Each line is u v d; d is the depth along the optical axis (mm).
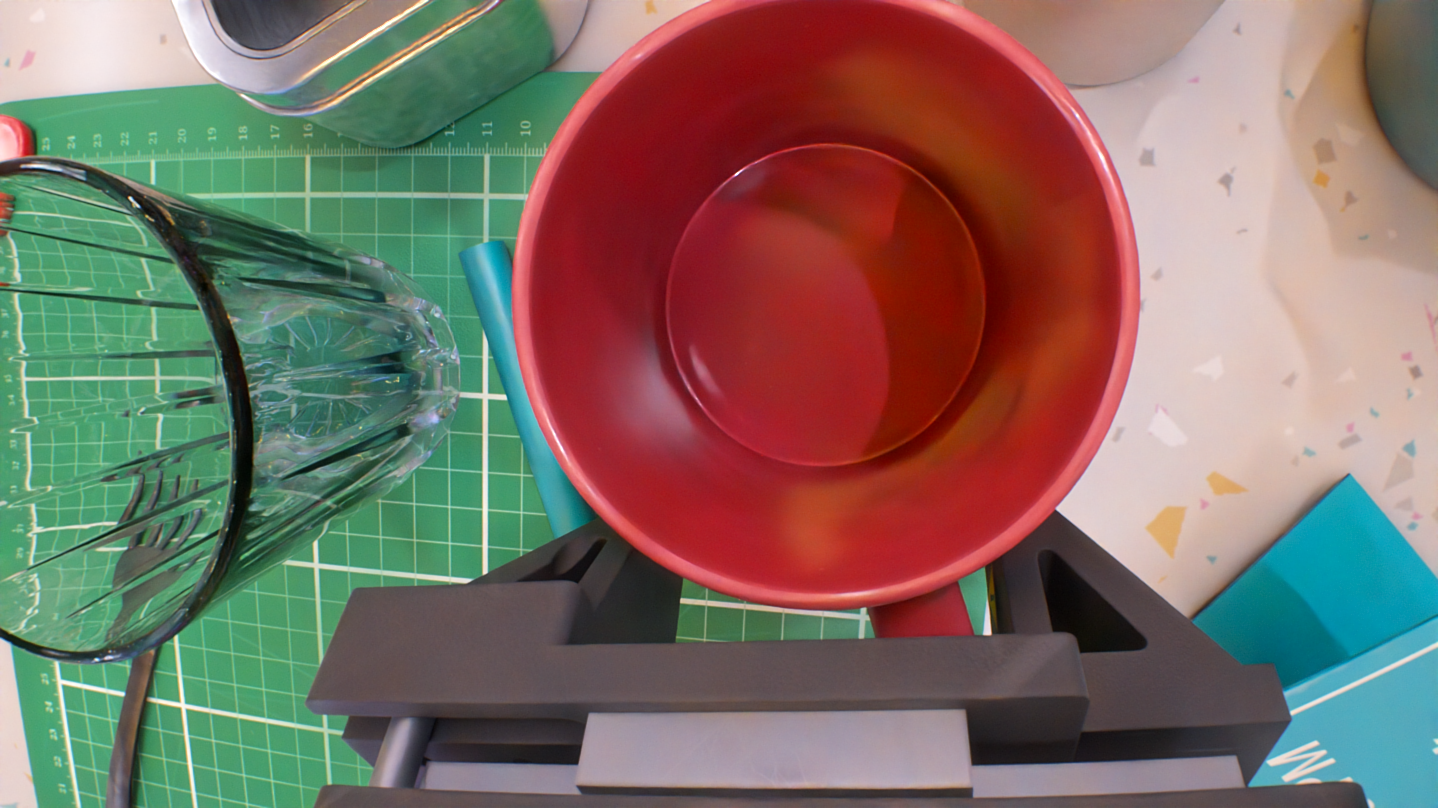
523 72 198
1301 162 185
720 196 198
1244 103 185
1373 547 192
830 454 204
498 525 222
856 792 82
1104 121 190
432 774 96
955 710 84
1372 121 181
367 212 214
